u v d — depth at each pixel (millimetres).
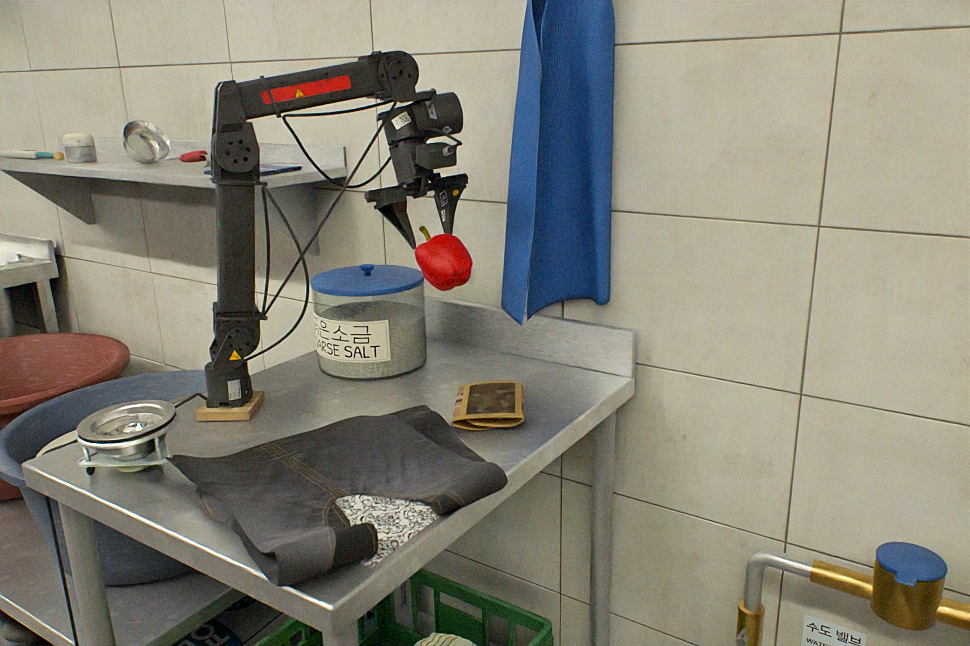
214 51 1683
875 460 1131
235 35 1634
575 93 1191
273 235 1729
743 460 1244
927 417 1080
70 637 1295
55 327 2257
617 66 1194
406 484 928
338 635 775
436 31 1359
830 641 1241
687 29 1123
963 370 1039
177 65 1764
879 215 1047
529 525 1529
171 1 1717
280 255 1733
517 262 1211
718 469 1272
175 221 1914
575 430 1114
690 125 1156
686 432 1287
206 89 1728
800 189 1094
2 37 2130
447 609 1486
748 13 1073
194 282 1935
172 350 2064
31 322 2460
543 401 1183
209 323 1944
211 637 1611
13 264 2179
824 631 1242
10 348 2036
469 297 1468
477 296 1457
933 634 1150
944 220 1007
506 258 1243
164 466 1004
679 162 1179
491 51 1311
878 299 1074
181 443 1068
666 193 1203
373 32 1435
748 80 1095
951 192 995
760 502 1247
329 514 874
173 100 1800
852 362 1114
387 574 788
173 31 1739
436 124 1151
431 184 1161
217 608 1391
